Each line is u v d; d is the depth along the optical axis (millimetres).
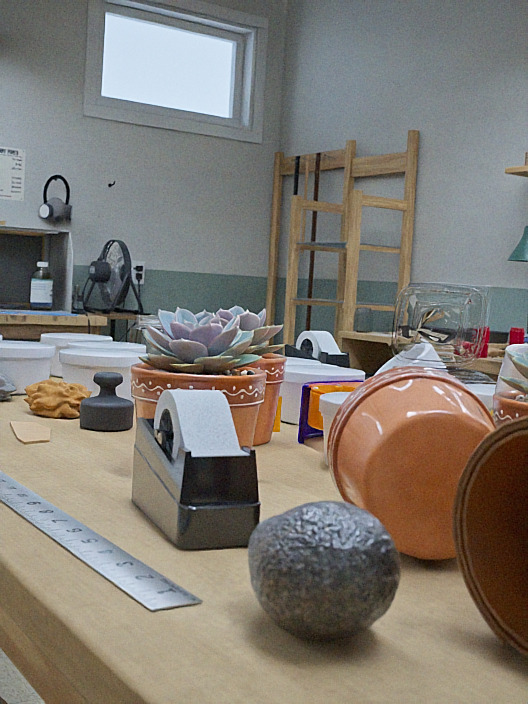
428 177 3895
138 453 650
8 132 4031
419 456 532
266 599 409
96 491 697
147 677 375
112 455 842
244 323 929
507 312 3520
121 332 4444
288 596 397
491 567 444
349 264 3785
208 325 740
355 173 4254
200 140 4588
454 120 3764
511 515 460
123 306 4396
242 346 753
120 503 664
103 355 1145
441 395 559
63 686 561
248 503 572
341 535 399
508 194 3517
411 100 3986
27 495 663
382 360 3797
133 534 586
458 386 594
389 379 594
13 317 3504
